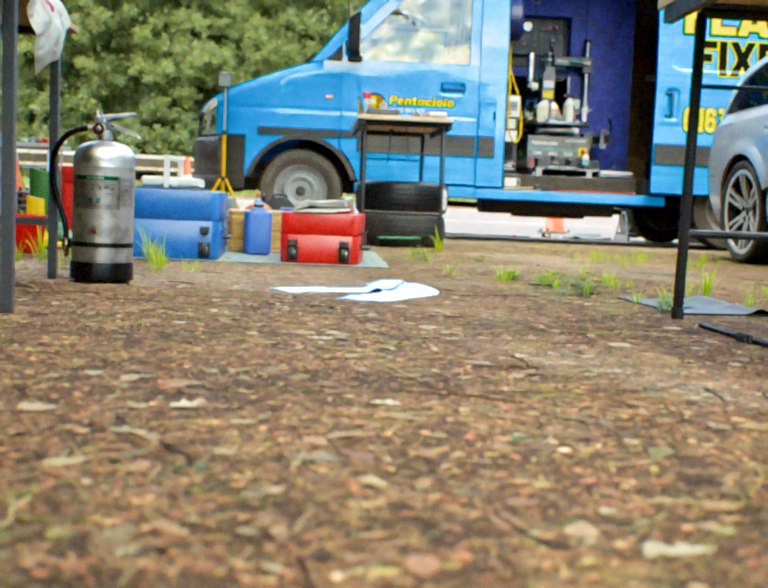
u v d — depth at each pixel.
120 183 3.117
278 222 5.826
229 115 8.796
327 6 38.025
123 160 3.117
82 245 3.112
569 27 10.106
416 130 7.494
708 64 8.871
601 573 0.777
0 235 2.273
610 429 1.299
